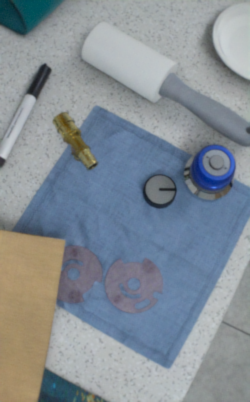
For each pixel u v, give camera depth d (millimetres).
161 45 537
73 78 523
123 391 424
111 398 422
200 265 460
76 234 468
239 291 1337
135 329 441
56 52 533
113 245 465
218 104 476
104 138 500
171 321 444
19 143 498
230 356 1281
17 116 493
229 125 467
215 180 436
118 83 521
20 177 487
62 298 448
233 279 457
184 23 548
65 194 481
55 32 542
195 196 474
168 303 449
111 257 462
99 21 547
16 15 545
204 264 460
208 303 450
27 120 506
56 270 443
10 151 495
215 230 471
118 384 426
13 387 416
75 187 483
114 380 427
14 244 435
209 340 439
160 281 454
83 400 418
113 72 490
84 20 548
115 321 443
